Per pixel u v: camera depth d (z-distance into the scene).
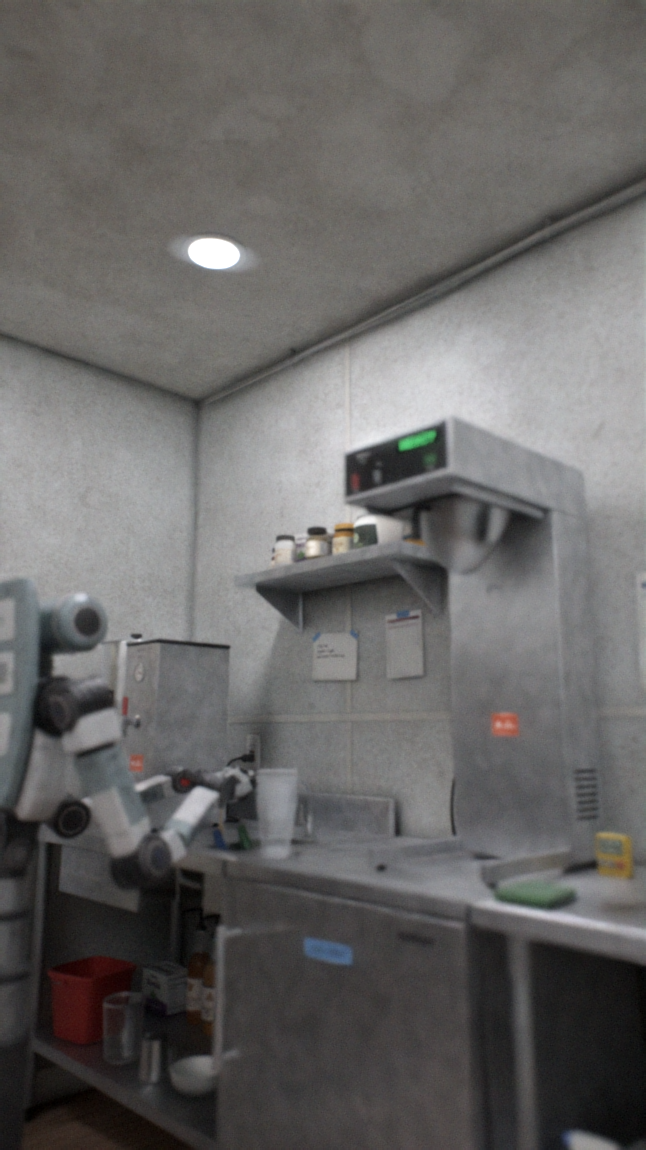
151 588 3.075
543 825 1.752
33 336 2.808
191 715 2.478
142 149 1.917
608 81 1.723
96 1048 2.355
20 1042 1.626
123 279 2.457
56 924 2.659
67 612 1.773
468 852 1.880
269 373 2.975
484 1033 1.402
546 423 2.131
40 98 1.769
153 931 2.894
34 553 2.773
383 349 2.606
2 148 1.918
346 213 2.146
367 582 2.522
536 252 2.227
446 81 1.719
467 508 1.739
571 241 2.151
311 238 2.253
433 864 1.782
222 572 3.075
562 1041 1.539
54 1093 2.583
